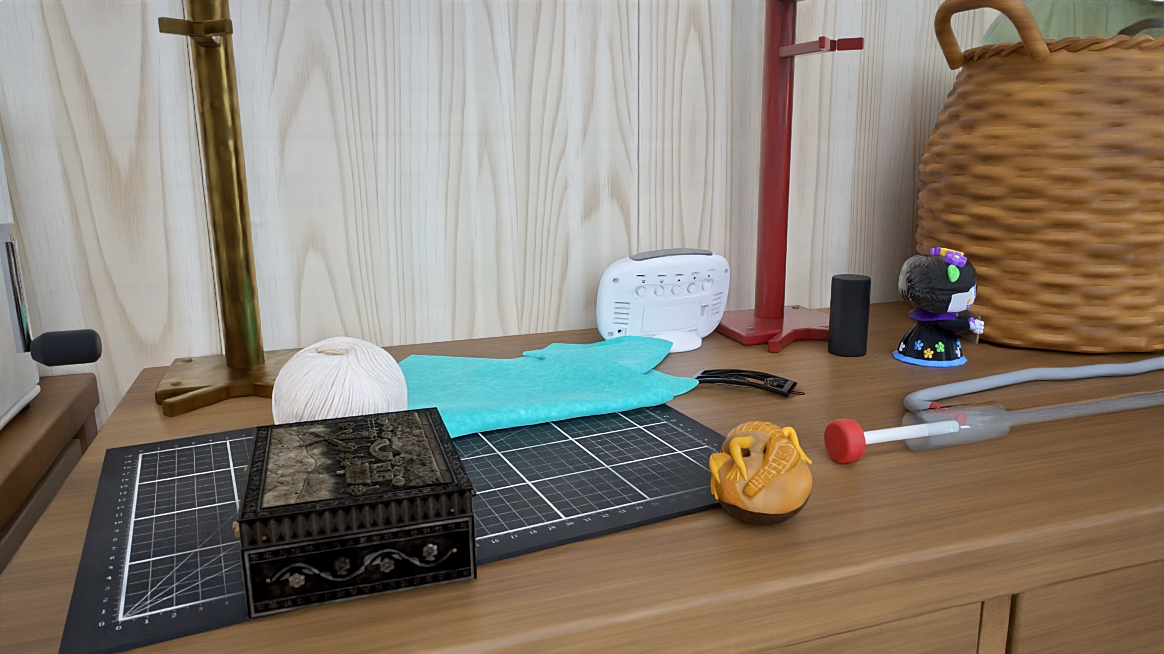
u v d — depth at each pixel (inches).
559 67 31.04
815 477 18.79
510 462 19.48
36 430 22.37
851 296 28.18
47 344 21.91
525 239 31.99
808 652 16.62
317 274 29.80
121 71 26.58
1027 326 28.68
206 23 21.60
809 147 35.12
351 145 29.26
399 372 20.01
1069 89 27.25
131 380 28.56
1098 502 17.38
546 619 13.43
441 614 13.60
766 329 30.79
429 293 31.24
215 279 28.75
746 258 35.26
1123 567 17.25
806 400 24.14
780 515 15.95
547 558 15.35
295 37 27.98
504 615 13.55
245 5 27.31
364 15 28.52
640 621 13.65
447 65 29.74
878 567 15.09
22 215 26.53
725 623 14.22
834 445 19.39
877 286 37.73
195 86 24.80
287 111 28.38
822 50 27.82
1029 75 28.10
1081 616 19.03
